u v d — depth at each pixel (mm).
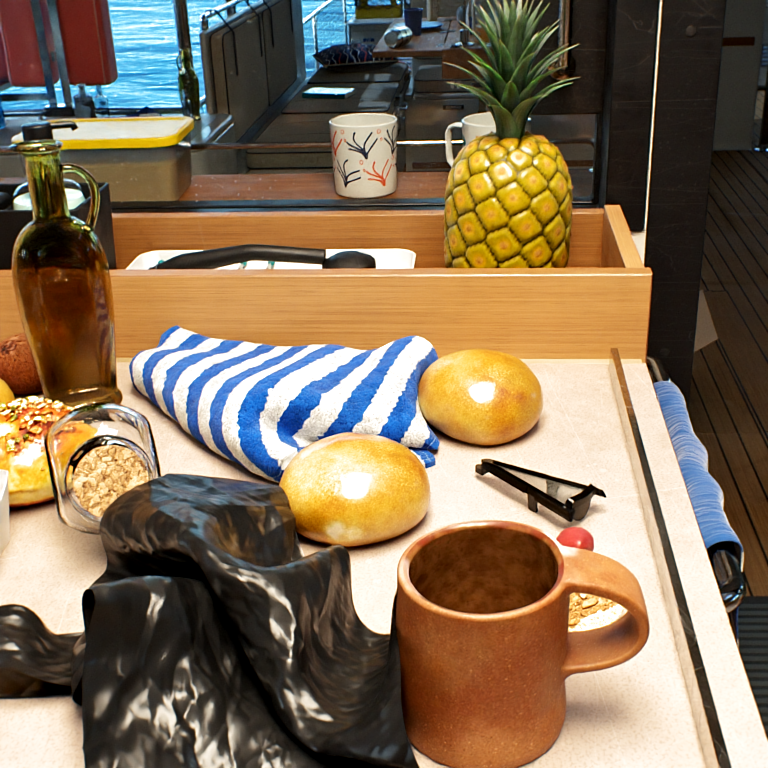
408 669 503
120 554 642
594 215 1092
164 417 857
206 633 545
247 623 545
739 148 5433
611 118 1064
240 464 767
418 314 921
